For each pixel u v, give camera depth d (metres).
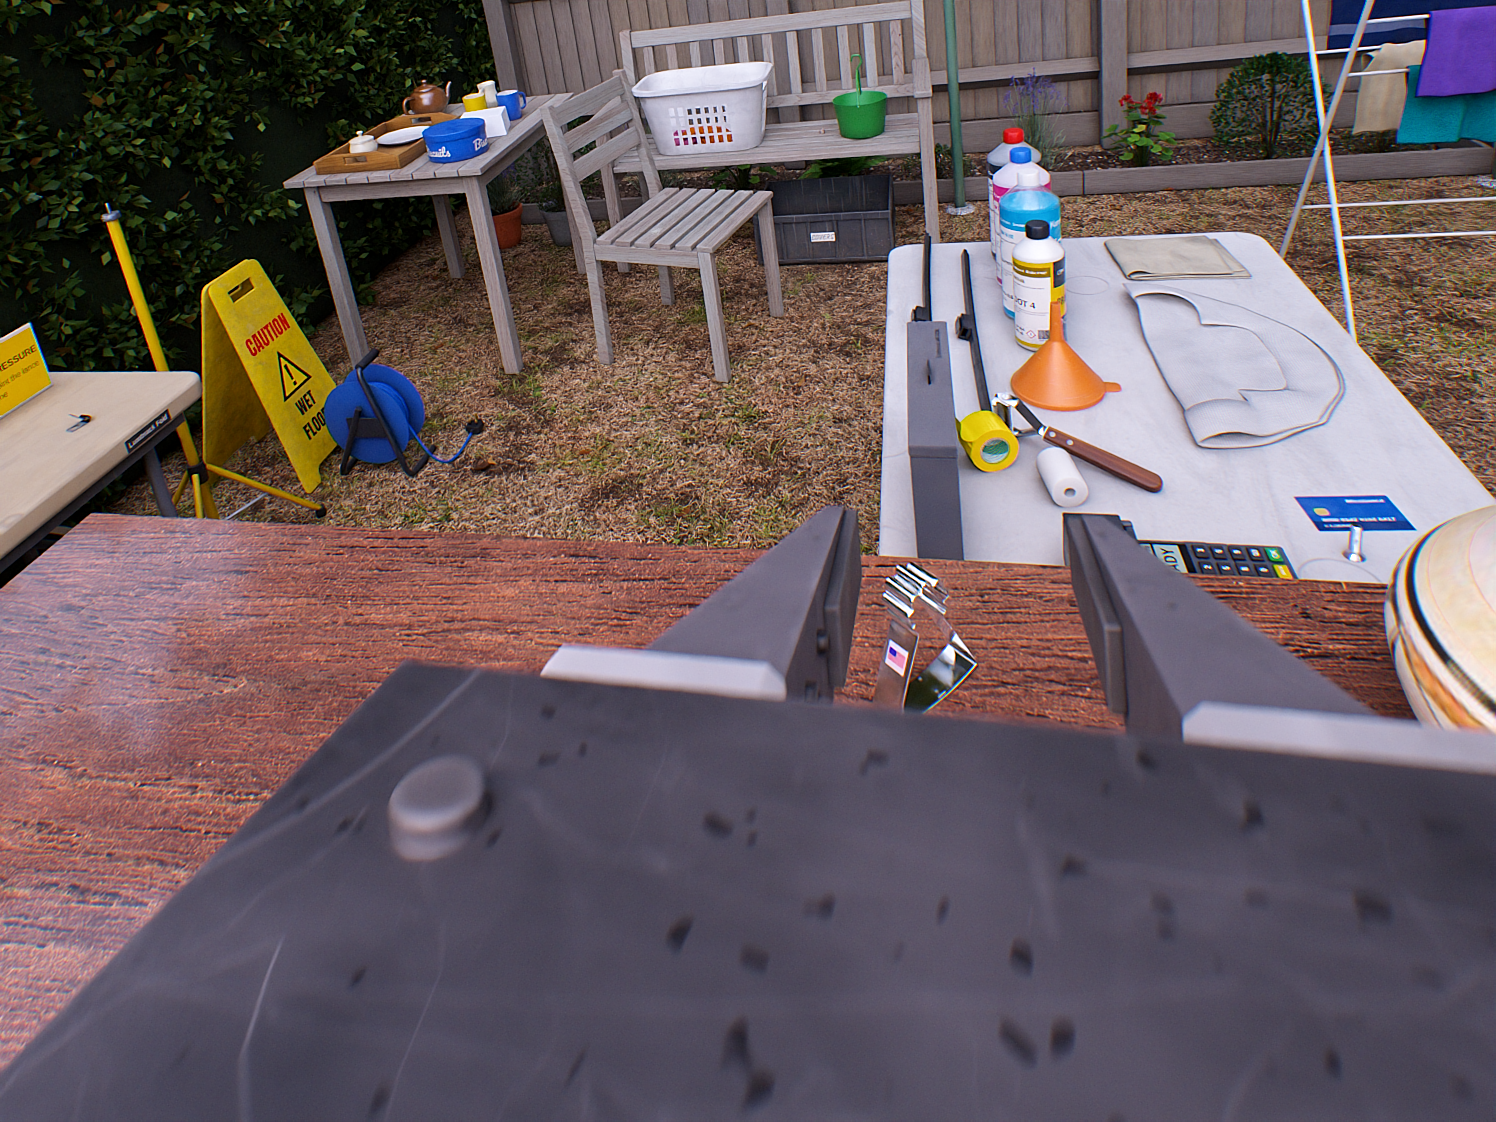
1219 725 0.074
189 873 0.644
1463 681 0.489
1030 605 0.747
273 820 0.060
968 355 1.380
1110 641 0.110
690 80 3.834
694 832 0.056
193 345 3.038
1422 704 0.511
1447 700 0.493
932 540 0.910
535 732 0.067
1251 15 3.988
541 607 0.830
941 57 4.370
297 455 2.626
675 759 0.063
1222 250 1.555
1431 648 0.512
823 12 3.734
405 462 2.600
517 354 3.094
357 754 0.067
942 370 0.998
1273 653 0.093
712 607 0.111
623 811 0.059
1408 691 0.527
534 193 4.552
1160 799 0.056
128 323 2.772
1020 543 1.010
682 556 0.863
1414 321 2.583
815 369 2.836
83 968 0.595
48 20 2.607
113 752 0.753
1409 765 0.057
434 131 2.979
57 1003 0.577
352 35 3.752
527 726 0.068
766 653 0.098
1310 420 1.113
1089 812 0.055
